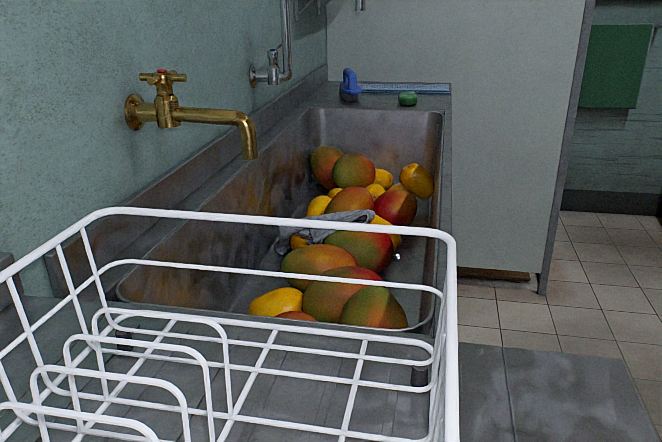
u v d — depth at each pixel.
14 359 0.466
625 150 2.789
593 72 2.593
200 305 0.878
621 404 0.407
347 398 0.417
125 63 0.735
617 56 2.545
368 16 1.892
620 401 0.410
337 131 1.563
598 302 2.138
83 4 0.642
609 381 0.431
